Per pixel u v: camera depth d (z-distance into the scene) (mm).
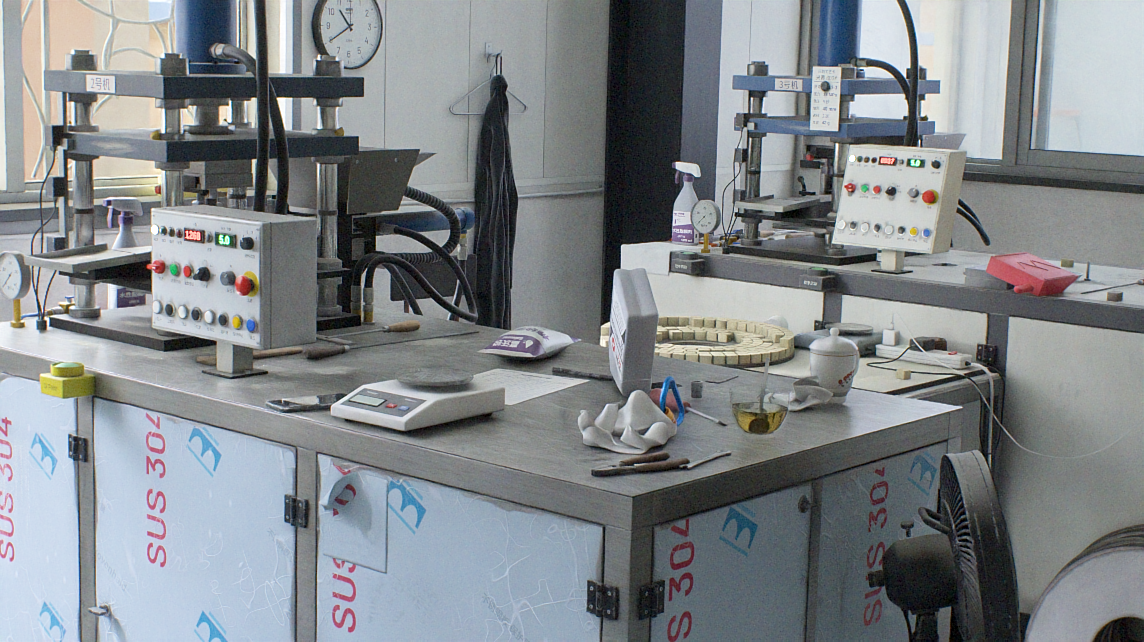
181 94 3631
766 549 2888
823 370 3319
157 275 3483
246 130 4105
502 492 2782
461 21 6096
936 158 5195
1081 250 6866
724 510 2786
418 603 2933
